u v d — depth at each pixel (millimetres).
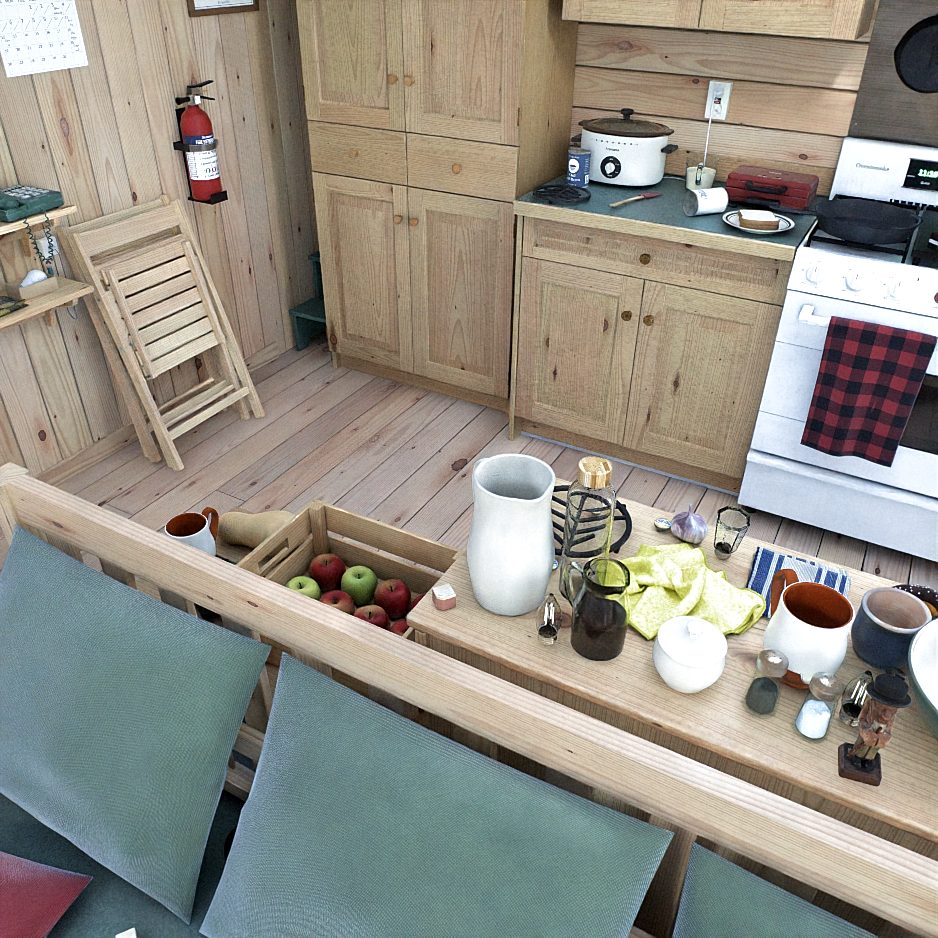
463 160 2738
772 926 822
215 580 1163
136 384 2706
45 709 1163
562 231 2551
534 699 980
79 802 1132
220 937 1079
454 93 2636
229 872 1067
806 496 2499
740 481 2752
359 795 968
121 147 2648
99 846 1137
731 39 2561
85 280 2586
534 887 889
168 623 1164
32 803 1177
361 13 2654
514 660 1060
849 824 918
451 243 2926
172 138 2813
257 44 3028
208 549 1691
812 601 1023
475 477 1046
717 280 2387
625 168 2633
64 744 1137
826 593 1007
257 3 2949
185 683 1114
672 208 2492
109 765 1123
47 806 1164
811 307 2199
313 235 3635
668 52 2670
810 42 2460
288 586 1594
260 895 1013
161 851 1118
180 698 1113
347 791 976
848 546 2562
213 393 3095
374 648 1050
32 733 1166
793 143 2623
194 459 2938
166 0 2631
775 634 994
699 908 859
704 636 997
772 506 2575
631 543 1264
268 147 3234
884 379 2142
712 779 888
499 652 1070
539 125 2716
